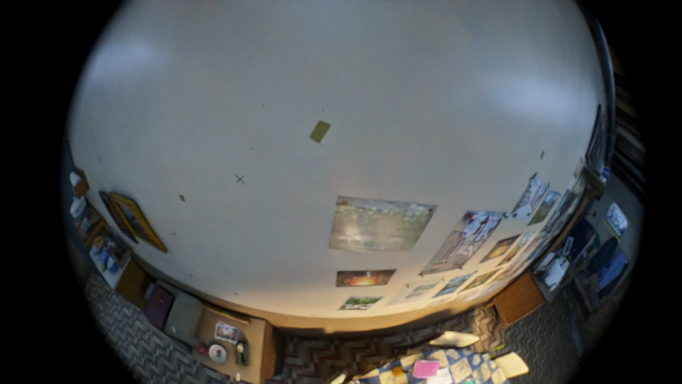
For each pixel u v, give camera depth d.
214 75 0.133
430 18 0.120
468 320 1.327
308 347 1.055
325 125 0.189
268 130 0.185
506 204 0.308
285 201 0.244
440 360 0.572
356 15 0.121
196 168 0.196
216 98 0.150
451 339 0.635
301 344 1.066
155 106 0.122
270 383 0.620
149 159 0.164
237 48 0.122
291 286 0.409
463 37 0.129
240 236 0.283
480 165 0.238
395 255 0.348
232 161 0.200
